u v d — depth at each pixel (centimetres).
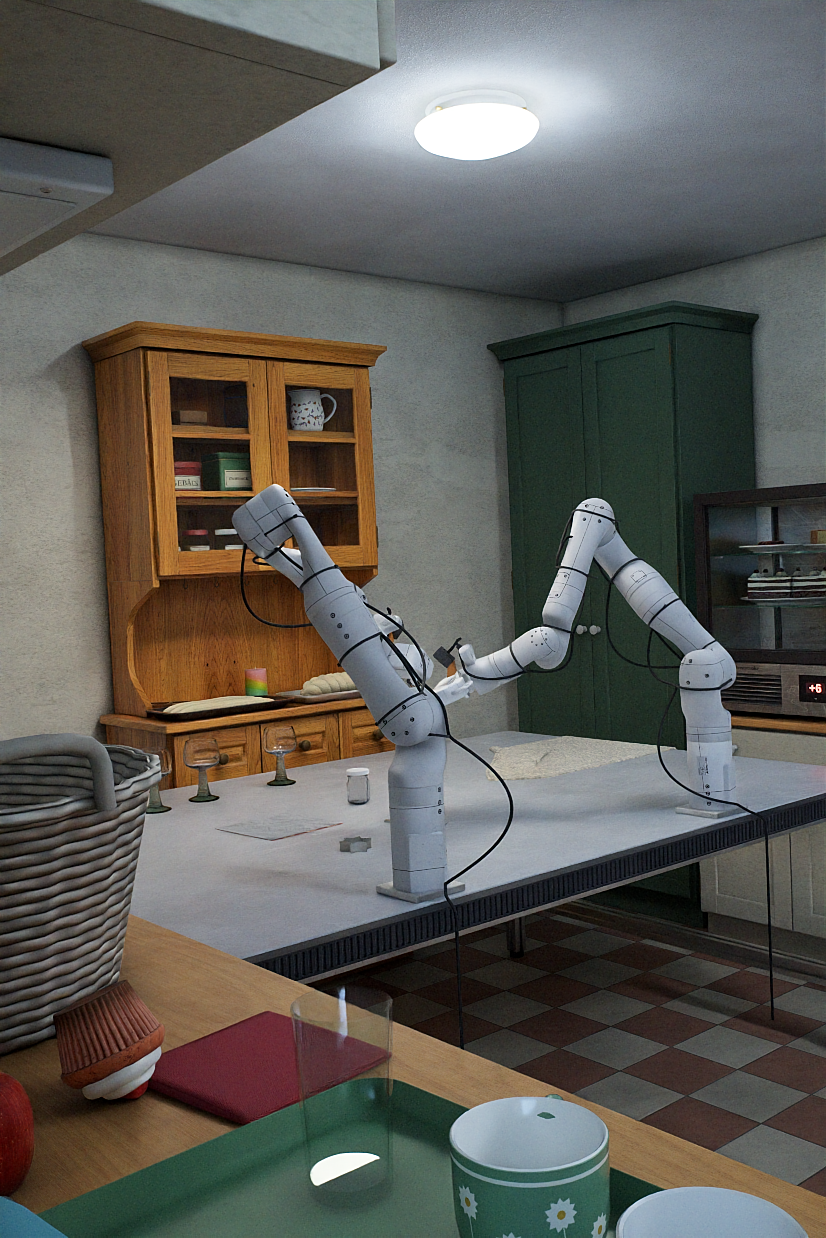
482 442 459.1
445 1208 69.2
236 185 317.9
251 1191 72.1
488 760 333.0
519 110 261.0
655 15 228.3
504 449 466.6
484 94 261.3
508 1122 66.2
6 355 340.4
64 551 351.7
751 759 315.5
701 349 403.2
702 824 244.1
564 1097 82.9
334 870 221.1
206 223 351.4
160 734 333.5
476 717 457.8
